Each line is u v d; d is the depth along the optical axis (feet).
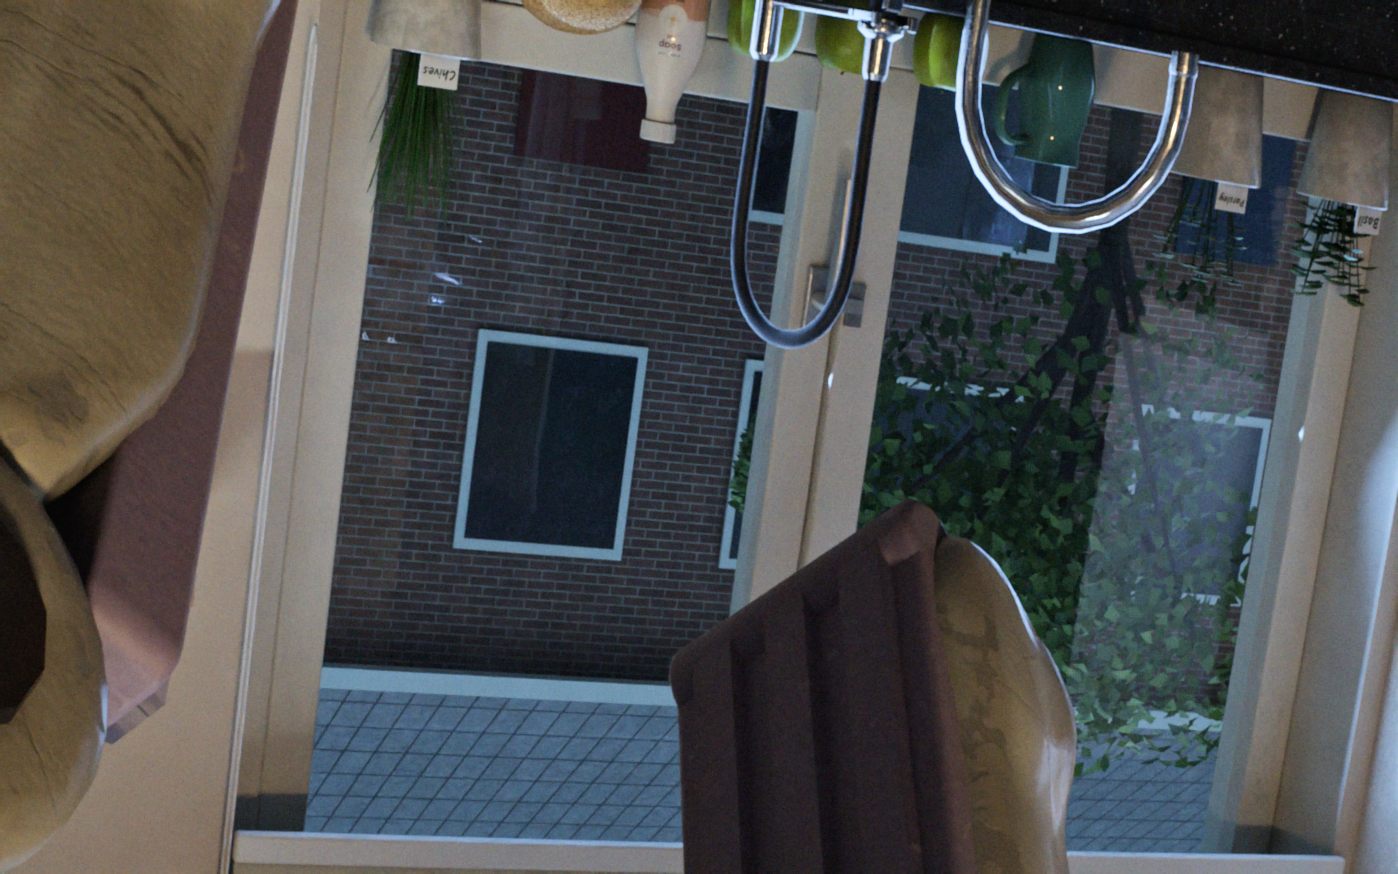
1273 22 8.440
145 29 0.260
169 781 7.456
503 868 7.857
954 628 0.363
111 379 0.230
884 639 0.362
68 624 0.210
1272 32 8.446
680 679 0.391
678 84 7.779
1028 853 0.347
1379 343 9.241
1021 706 0.363
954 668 0.359
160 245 0.245
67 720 0.205
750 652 0.384
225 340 0.252
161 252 0.244
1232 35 8.385
